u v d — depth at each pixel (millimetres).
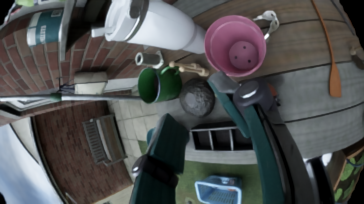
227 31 200
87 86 638
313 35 101
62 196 1463
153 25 143
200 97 293
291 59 166
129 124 2442
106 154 2892
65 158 1982
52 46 260
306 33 114
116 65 779
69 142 2177
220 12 241
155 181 55
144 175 53
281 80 195
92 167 2517
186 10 300
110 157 2645
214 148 290
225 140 289
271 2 144
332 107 101
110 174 2862
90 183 2324
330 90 99
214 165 1329
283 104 201
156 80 385
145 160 60
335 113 93
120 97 687
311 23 90
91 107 2817
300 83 163
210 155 353
